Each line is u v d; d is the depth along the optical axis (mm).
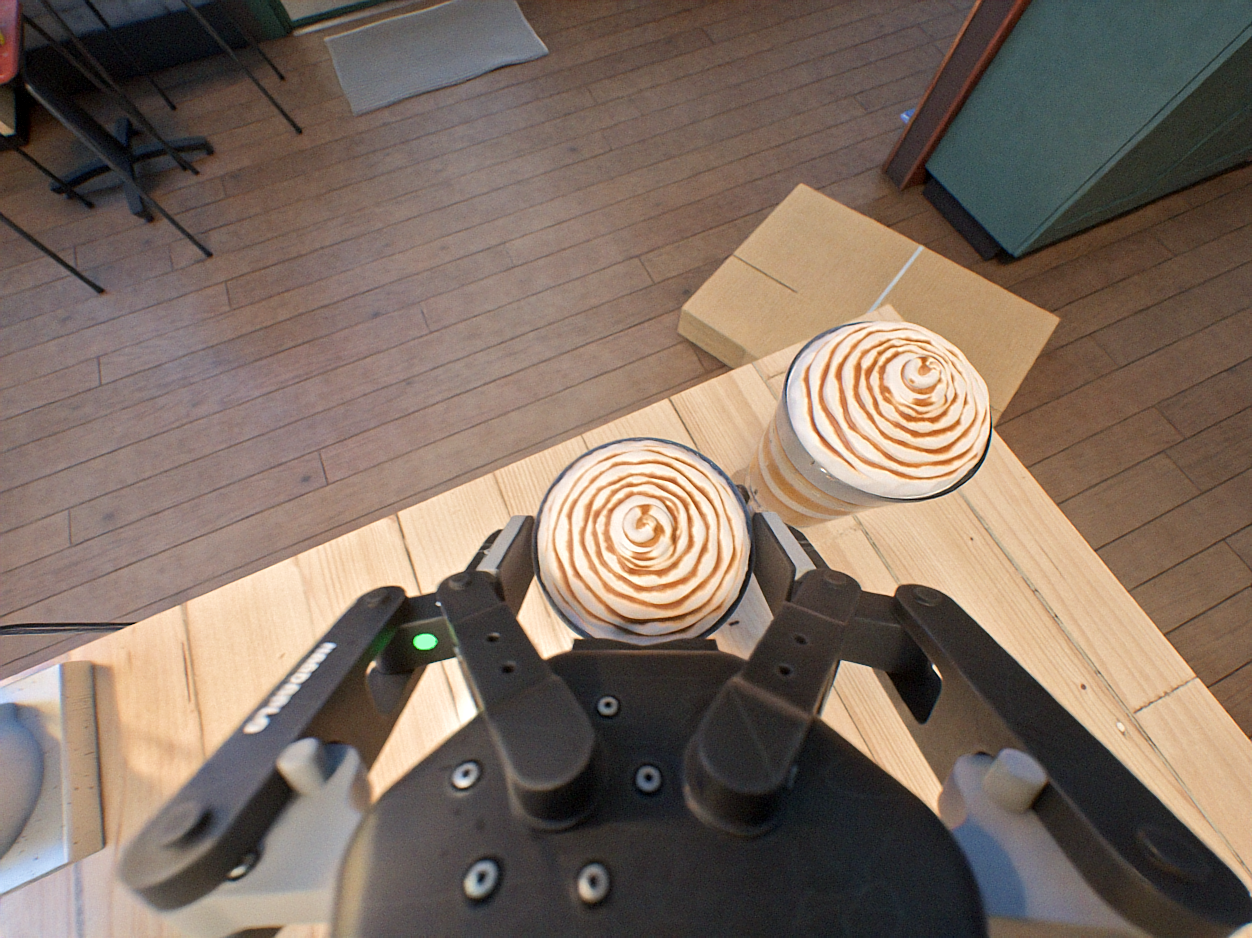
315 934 218
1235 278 1278
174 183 1483
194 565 1061
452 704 250
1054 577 267
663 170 1461
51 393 1224
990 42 1050
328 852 55
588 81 1615
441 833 51
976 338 1107
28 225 1432
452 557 278
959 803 60
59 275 1362
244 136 1552
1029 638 256
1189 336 1217
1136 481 1086
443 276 1334
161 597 1038
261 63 1684
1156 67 857
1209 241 1326
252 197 1455
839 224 1236
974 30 1074
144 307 1316
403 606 95
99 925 221
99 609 1031
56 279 1357
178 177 1492
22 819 220
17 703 240
